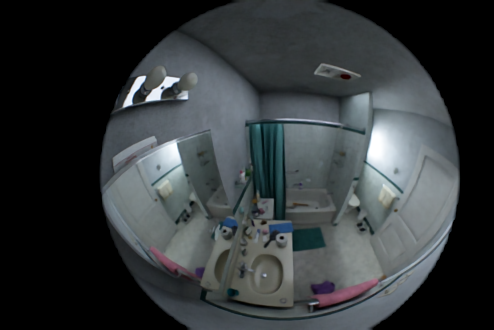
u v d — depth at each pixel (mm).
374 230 1522
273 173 1482
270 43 326
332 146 2029
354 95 1111
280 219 1884
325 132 1902
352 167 1444
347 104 1365
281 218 1877
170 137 268
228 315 138
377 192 1646
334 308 233
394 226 954
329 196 2253
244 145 1163
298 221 2071
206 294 256
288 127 1901
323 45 294
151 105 128
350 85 842
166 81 130
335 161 2047
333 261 1293
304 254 1489
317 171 2324
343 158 1720
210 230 357
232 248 768
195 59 206
